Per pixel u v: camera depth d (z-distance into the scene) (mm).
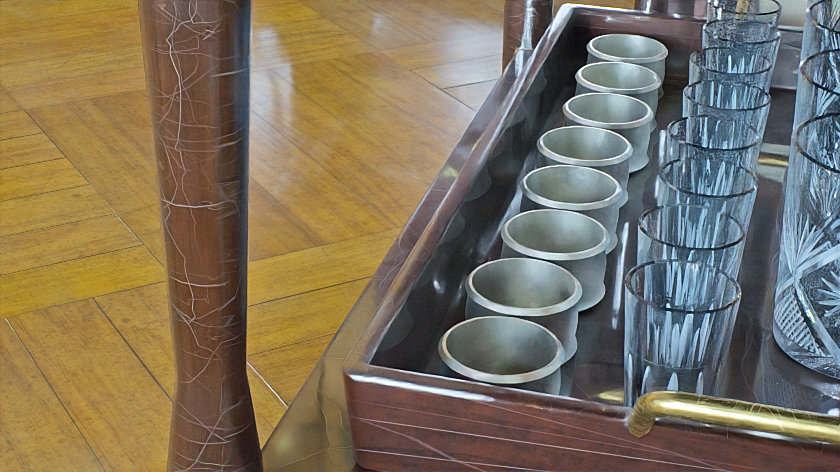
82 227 1203
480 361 605
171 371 1009
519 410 528
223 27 432
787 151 837
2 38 1609
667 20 928
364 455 558
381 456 556
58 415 958
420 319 617
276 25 1674
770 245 730
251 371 1012
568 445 531
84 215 1223
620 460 528
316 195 1270
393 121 1425
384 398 542
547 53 862
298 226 1215
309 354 1034
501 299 651
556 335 612
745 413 478
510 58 1009
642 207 765
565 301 610
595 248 655
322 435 584
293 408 600
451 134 1400
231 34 435
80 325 1062
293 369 1016
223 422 494
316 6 1740
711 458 517
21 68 1528
